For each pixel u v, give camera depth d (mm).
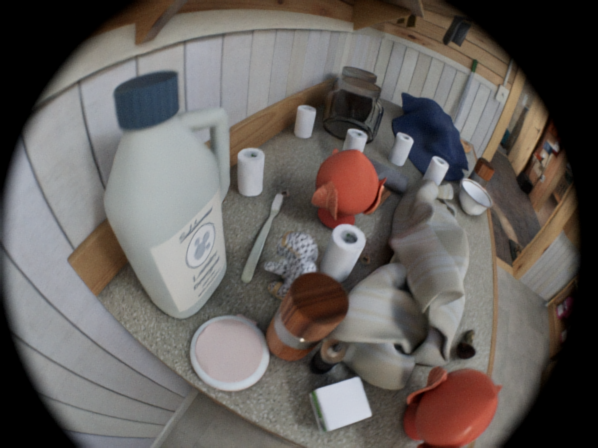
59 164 192
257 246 392
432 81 1181
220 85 383
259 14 315
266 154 564
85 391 335
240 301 346
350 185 359
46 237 208
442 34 913
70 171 212
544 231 1333
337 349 248
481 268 437
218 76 361
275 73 501
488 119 1122
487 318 365
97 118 213
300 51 531
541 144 2469
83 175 234
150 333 297
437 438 172
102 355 375
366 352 294
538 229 2269
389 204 510
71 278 268
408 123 748
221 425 928
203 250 272
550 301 1465
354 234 344
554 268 1337
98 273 301
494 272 436
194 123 212
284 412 263
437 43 978
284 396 275
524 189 2807
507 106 965
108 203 182
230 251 394
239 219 436
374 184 370
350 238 353
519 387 1047
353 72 652
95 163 245
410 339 313
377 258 419
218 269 330
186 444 836
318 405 246
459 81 1077
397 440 242
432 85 1200
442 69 1087
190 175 205
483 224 530
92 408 360
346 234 351
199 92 347
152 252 207
